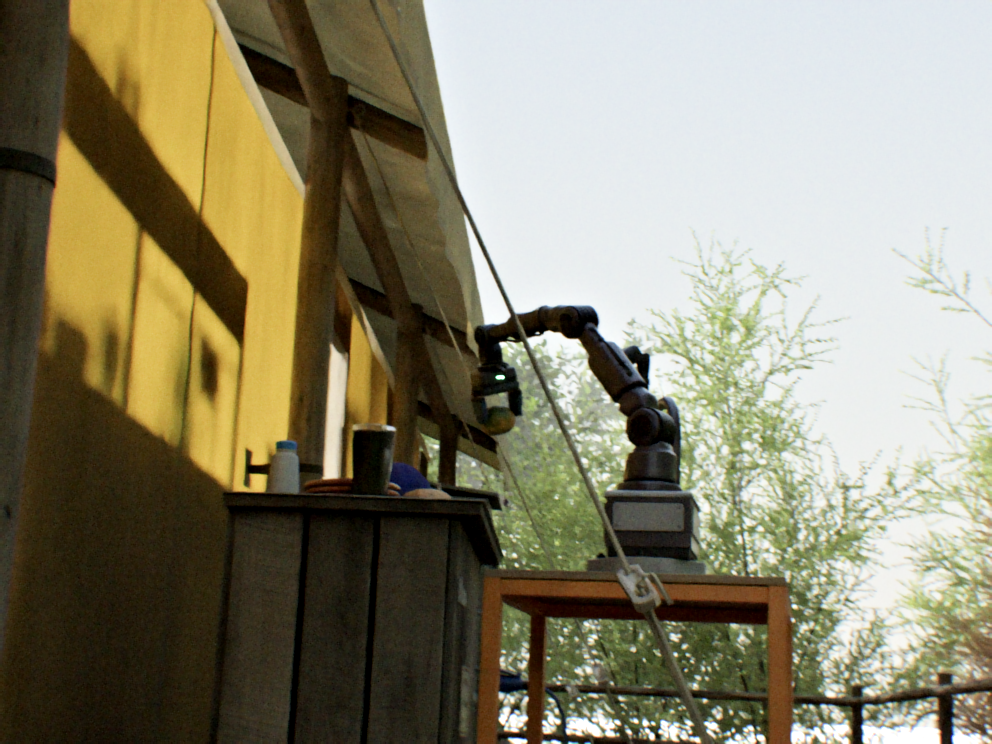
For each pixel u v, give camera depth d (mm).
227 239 4290
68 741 3103
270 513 2940
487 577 3009
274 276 4974
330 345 4709
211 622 4289
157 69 3561
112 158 3247
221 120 4181
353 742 2846
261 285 4763
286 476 2987
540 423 34187
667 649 1973
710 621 3416
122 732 3450
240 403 4525
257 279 4704
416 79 3772
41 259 2172
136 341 3457
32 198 2163
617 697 12585
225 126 4226
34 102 2183
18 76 2180
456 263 5266
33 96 2183
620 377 3308
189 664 4056
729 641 13212
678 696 11541
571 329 3406
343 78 4863
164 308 3669
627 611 3453
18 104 2174
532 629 3483
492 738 2942
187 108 3823
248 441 4655
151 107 3520
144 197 3485
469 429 9960
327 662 2878
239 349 4492
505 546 15496
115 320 3297
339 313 6335
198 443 4038
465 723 3253
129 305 3393
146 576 3590
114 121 3254
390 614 2891
